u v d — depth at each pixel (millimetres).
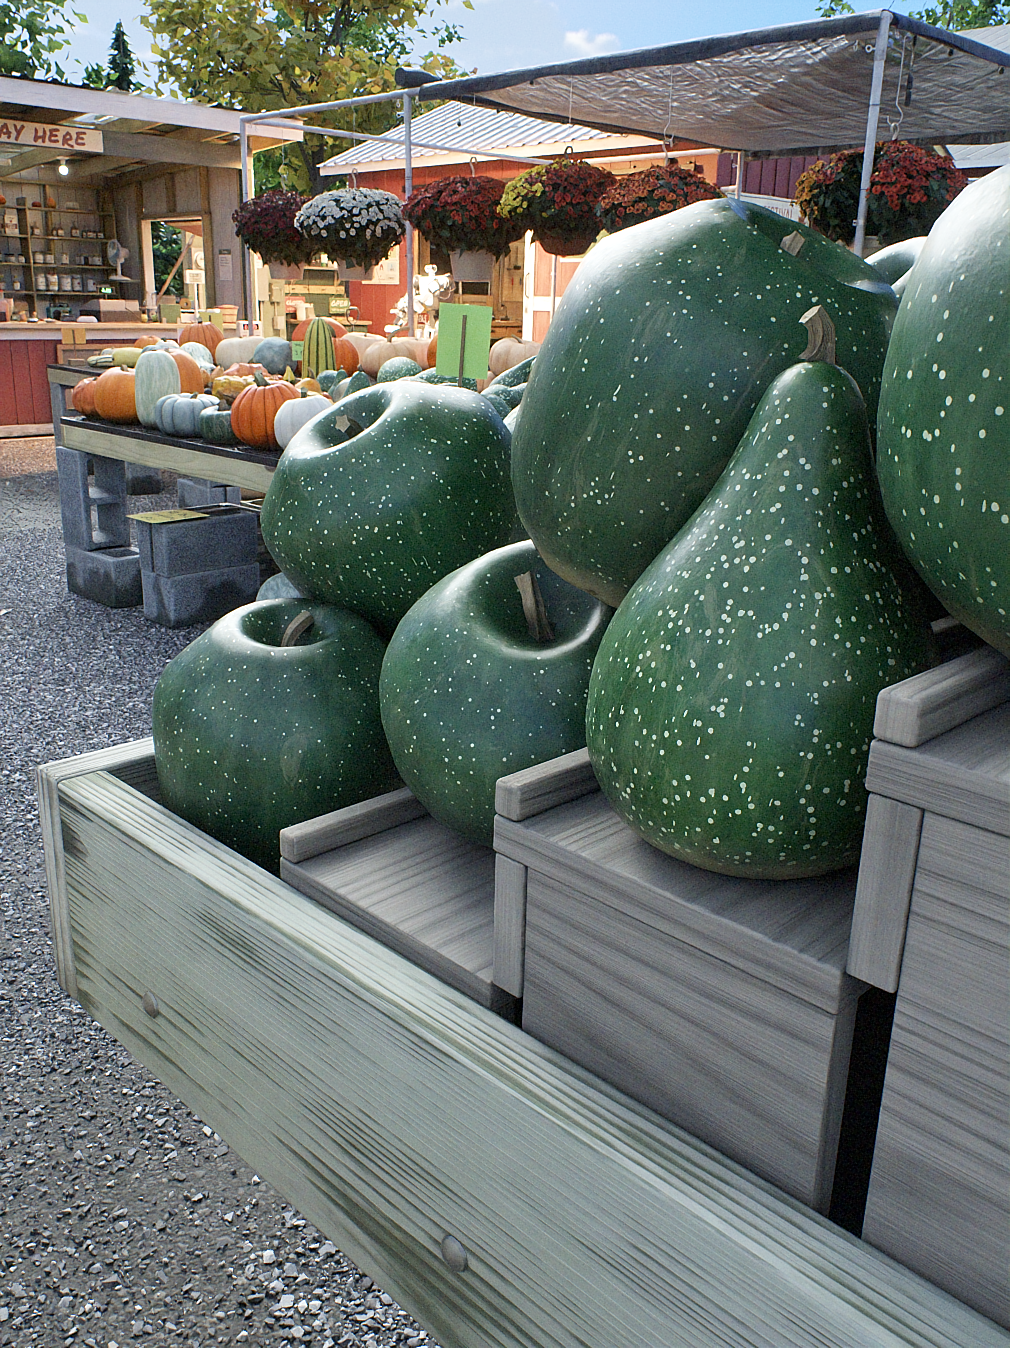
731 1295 438
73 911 842
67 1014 2007
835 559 441
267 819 757
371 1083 594
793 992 437
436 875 673
